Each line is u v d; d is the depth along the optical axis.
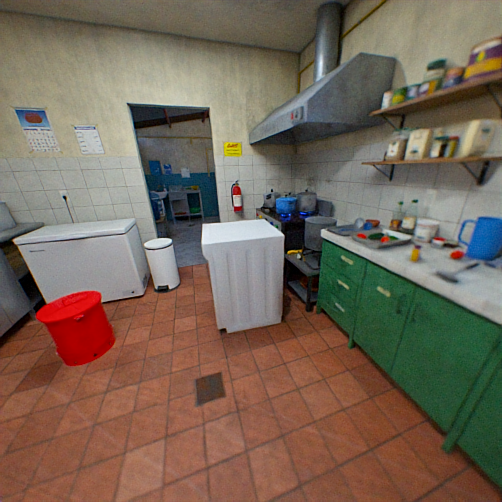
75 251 2.046
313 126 2.395
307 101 1.427
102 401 1.346
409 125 1.496
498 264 1.031
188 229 5.181
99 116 2.225
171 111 4.314
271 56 2.522
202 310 2.183
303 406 1.280
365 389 1.365
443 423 1.042
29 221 2.350
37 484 0.994
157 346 1.751
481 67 0.986
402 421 1.190
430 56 1.316
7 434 1.188
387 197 1.742
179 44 2.223
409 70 1.444
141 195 2.606
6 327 1.782
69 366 1.595
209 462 1.049
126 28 2.058
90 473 1.023
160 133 5.360
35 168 2.211
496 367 0.814
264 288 1.782
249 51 2.436
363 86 1.512
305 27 2.127
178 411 1.274
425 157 1.309
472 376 0.895
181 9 1.837
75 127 2.193
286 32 2.196
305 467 1.021
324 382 1.418
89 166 2.345
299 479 0.983
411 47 1.411
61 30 1.933
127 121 2.313
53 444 1.137
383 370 1.487
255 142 2.788
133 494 0.952
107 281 2.239
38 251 1.950
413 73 1.423
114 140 2.335
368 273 1.366
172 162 5.672
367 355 1.609
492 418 0.849
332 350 1.664
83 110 2.170
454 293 0.891
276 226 2.359
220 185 2.862
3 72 1.913
